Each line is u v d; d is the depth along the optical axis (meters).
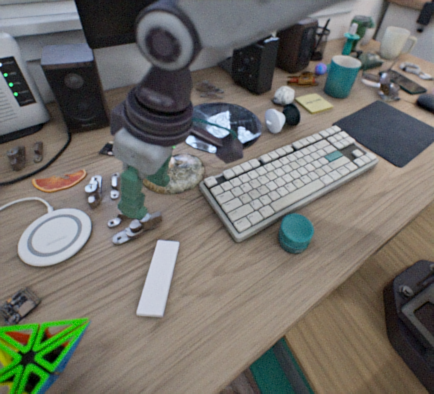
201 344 0.325
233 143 0.289
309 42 0.848
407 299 0.446
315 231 0.454
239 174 0.503
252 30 0.188
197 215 0.460
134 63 0.754
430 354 0.419
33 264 0.371
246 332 0.338
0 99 0.519
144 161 0.257
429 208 0.709
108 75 0.732
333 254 0.425
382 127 0.694
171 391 0.291
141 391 0.290
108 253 0.399
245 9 0.180
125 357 0.310
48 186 0.478
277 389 0.750
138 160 0.259
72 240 0.399
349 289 0.538
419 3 1.124
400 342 0.451
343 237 0.449
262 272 0.396
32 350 0.249
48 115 0.596
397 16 1.225
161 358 0.312
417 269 0.532
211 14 0.185
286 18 0.180
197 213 0.463
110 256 0.396
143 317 0.341
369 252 0.433
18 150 0.512
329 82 0.781
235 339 0.331
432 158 0.621
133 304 0.351
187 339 0.328
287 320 0.351
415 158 0.616
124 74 0.755
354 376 0.436
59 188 0.475
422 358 0.423
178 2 0.184
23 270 0.372
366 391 0.423
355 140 0.647
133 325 0.334
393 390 0.426
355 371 0.441
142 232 0.423
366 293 0.535
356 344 0.469
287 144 0.620
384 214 0.491
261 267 0.401
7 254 0.386
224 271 0.392
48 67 0.488
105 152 0.546
